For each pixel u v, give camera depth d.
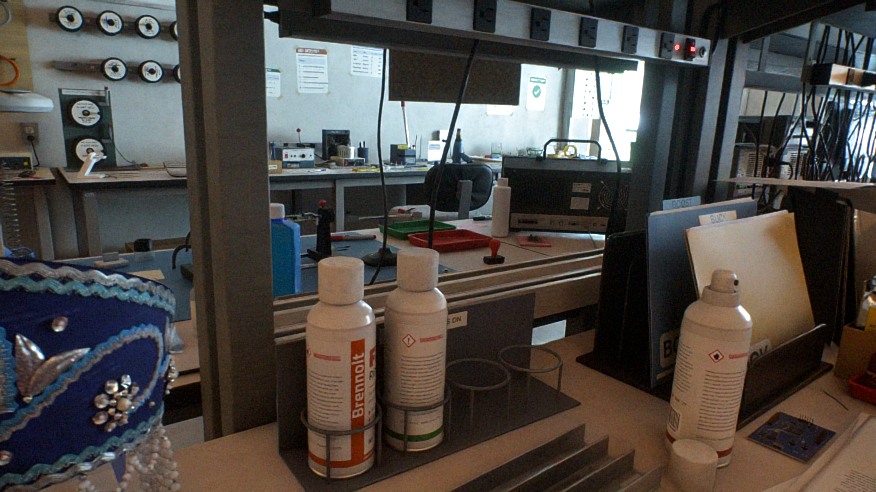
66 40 2.945
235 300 0.589
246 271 0.590
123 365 0.305
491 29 0.650
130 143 3.213
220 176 0.556
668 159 1.179
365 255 1.329
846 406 0.724
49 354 0.268
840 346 0.801
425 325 0.555
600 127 6.415
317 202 3.959
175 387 0.712
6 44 2.795
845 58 1.396
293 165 3.321
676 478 0.551
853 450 0.610
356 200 4.136
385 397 0.591
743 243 0.747
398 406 0.571
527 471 0.562
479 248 1.511
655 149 1.115
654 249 0.722
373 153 4.138
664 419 0.676
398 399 0.576
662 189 1.157
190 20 0.591
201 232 0.642
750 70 1.357
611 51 0.782
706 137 1.050
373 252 1.344
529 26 0.687
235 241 0.577
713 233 0.705
